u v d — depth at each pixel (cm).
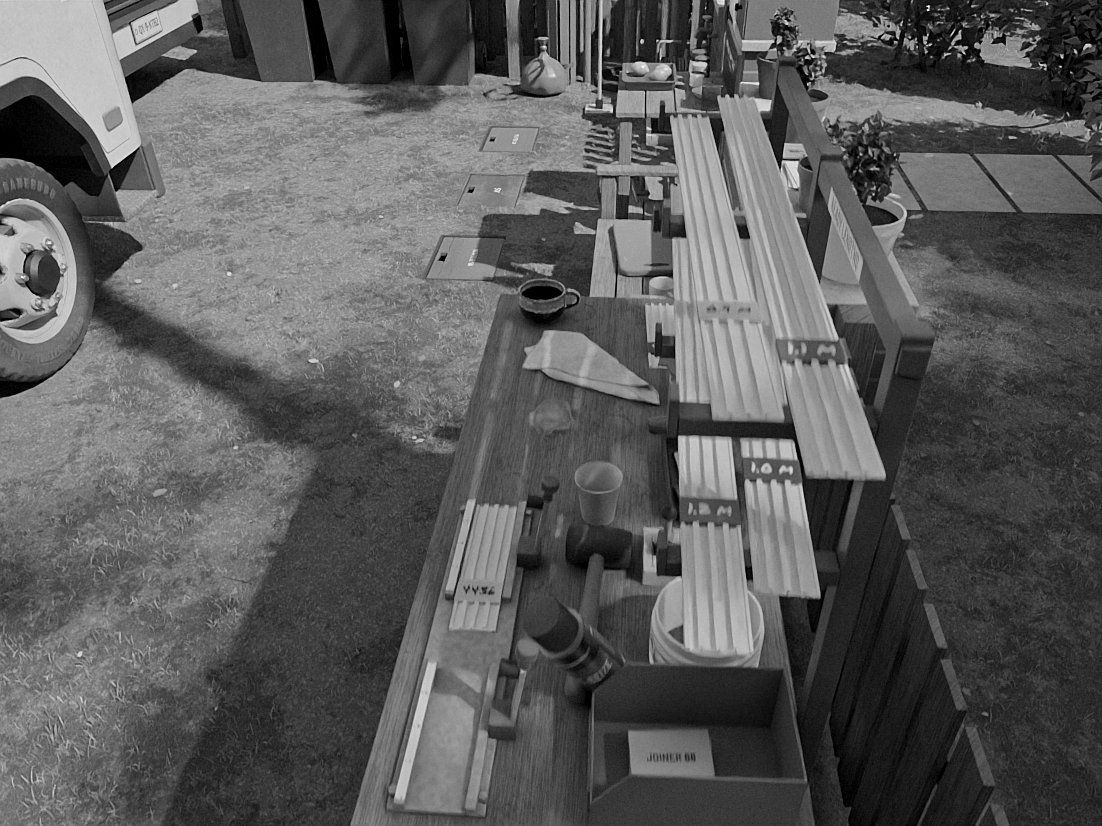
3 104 279.4
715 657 110.8
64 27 308.8
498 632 125.7
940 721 130.9
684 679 108.0
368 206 447.6
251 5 600.6
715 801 97.2
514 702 108.1
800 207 260.6
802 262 110.4
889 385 80.7
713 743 111.4
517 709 109.0
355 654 222.0
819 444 79.9
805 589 92.2
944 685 129.8
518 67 627.9
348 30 604.8
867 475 77.2
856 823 174.4
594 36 655.6
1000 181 466.4
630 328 195.0
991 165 485.1
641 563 137.3
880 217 221.4
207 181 481.0
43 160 379.4
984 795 117.0
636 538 141.8
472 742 111.5
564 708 116.3
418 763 109.3
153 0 572.7
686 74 355.4
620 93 335.8
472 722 113.9
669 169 318.9
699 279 107.1
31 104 325.6
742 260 110.6
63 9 307.9
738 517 101.0
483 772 108.2
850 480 189.8
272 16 604.6
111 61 337.2
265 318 357.7
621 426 166.0
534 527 144.2
